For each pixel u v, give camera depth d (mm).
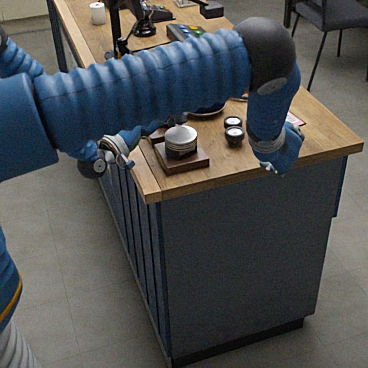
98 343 2176
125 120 725
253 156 1613
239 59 743
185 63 727
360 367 2056
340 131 1706
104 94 698
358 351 2111
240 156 1615
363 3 4637
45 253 2587
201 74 735
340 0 3803
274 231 1788
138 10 1921
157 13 2450
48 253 2586
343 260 2494
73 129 700
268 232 1781
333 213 1841
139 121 743
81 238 2661
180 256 1706
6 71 1252
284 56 760
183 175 1549
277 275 1932
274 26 765
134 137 1477
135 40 2311
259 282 1920
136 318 2268
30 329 2240
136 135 1479
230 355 2114
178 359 2044
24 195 2941
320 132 1705
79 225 2737
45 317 2287
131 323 2249
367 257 2504
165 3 2653
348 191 2886
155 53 739
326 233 1887
